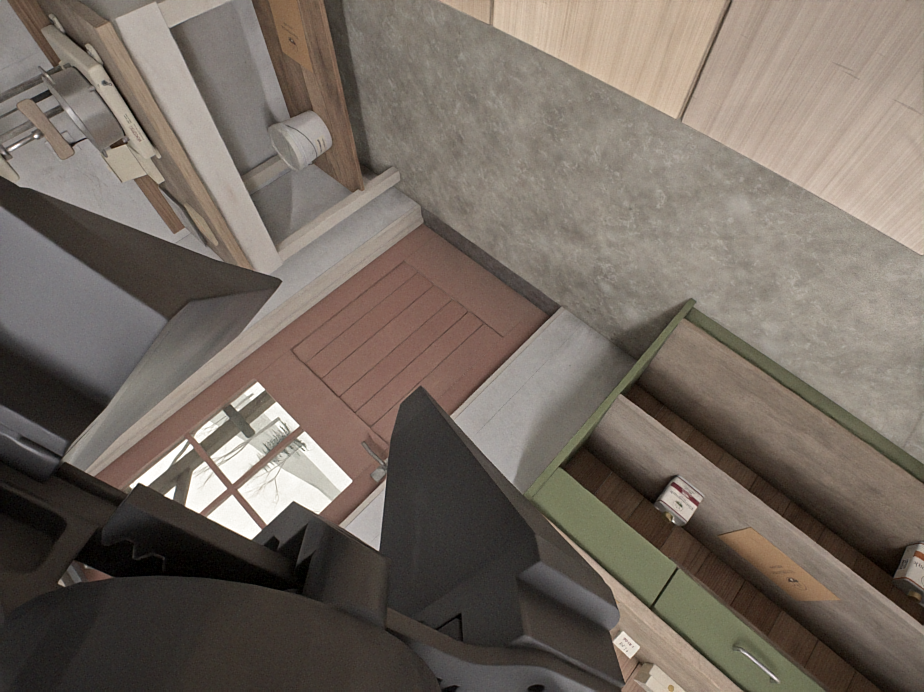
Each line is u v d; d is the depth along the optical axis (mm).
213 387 1997
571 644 84
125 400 73
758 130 263
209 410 1948
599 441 1655
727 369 1501
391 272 2316
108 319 56
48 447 56
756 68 243
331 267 2178
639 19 268
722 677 1033
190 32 1730
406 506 122
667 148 1263
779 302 1331
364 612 51
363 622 51
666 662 1206
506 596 84
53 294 54
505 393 1899
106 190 1852
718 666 1060
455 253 2369
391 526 122
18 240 51
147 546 57
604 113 1324
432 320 2191
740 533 1392
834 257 1139
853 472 1404
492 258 2235
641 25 269
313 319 2168
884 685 1383
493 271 2302
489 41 1427
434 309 2220
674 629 1096
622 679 89
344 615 50
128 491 3264
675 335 1567
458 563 99
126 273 56
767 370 1463
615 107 1288
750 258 1306
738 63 248
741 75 251
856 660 1405
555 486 1253
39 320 55
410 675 53
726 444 1756
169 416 1925
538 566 85
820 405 1410
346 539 57
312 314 2180
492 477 107
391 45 1737
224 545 58
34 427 54
